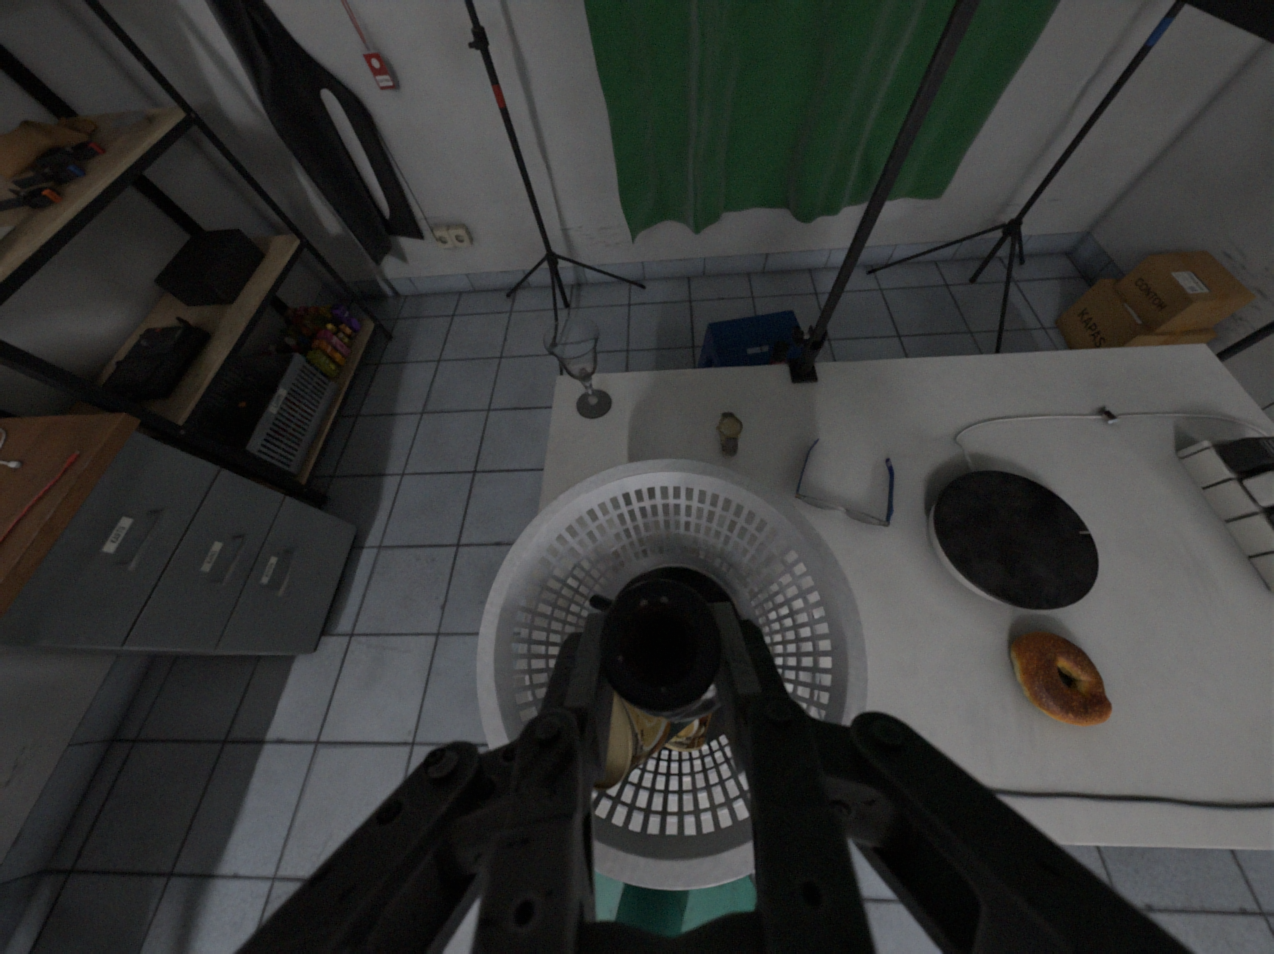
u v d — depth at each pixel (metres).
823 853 0.052
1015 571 0.519
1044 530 0.540
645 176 1.309
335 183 1.488
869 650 0.525
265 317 1.716
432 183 1.599
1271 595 0.520
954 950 0.059
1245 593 0.523
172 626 0.883
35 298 1.096
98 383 1.188
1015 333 1.671
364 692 1.224
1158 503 0.585
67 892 1.055
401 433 1.668
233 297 1.315
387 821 0.065
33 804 1.065
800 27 1.031
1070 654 0.482
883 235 1.794
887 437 0.667
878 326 1.744
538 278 1.991
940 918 0.062
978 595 0.546
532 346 1.842
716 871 0.239
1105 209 1.693
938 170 1.299
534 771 0.071
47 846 1.086
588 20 0.977
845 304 1.819
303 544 1.198
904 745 0.070
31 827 1.060
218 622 0.971
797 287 1.892
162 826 1.105
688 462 0.368
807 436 0.679
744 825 0.262
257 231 1.694
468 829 0.070
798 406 0.708
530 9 1.176
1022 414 0.668
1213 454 0.573
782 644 0.417
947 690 0.499
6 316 1.047
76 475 0.744
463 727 1.161
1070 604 0.497
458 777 0.071
